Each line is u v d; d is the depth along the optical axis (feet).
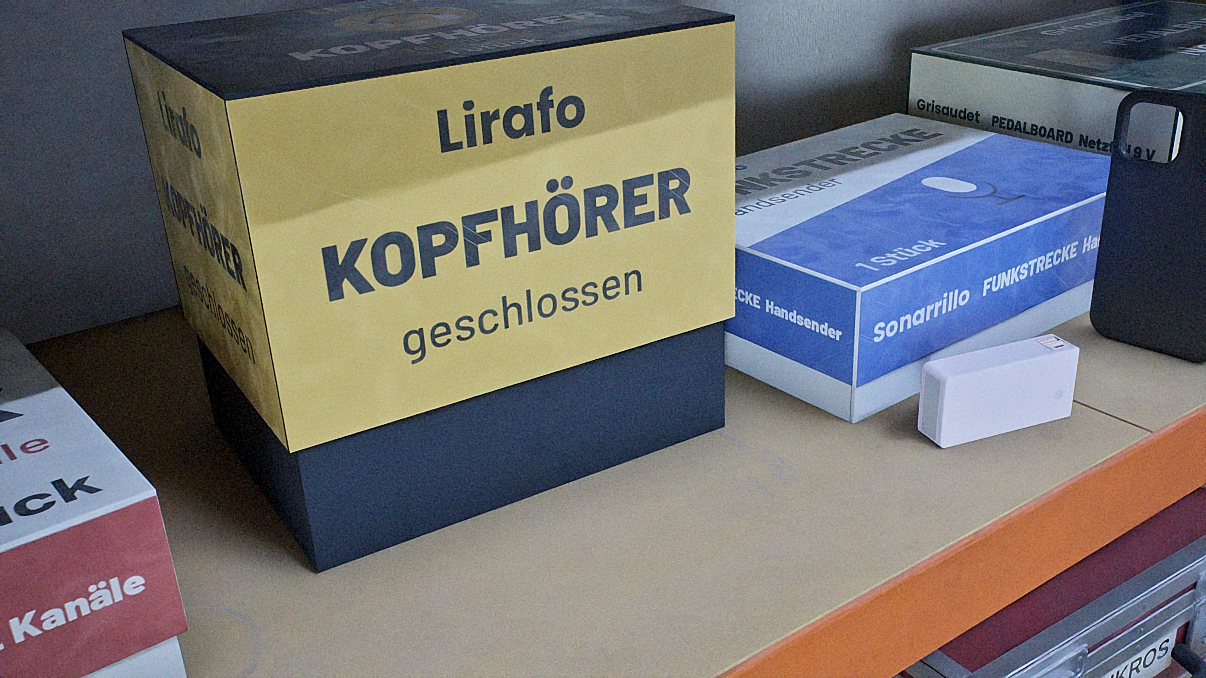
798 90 4.107
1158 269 2.448
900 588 1.848
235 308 1.859
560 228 1.919
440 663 1.696
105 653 1.564
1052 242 2.507
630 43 1.873
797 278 2.269
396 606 1.822
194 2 2.826
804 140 3.067
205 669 1.707
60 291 2.854
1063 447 2.173
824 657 1.783
